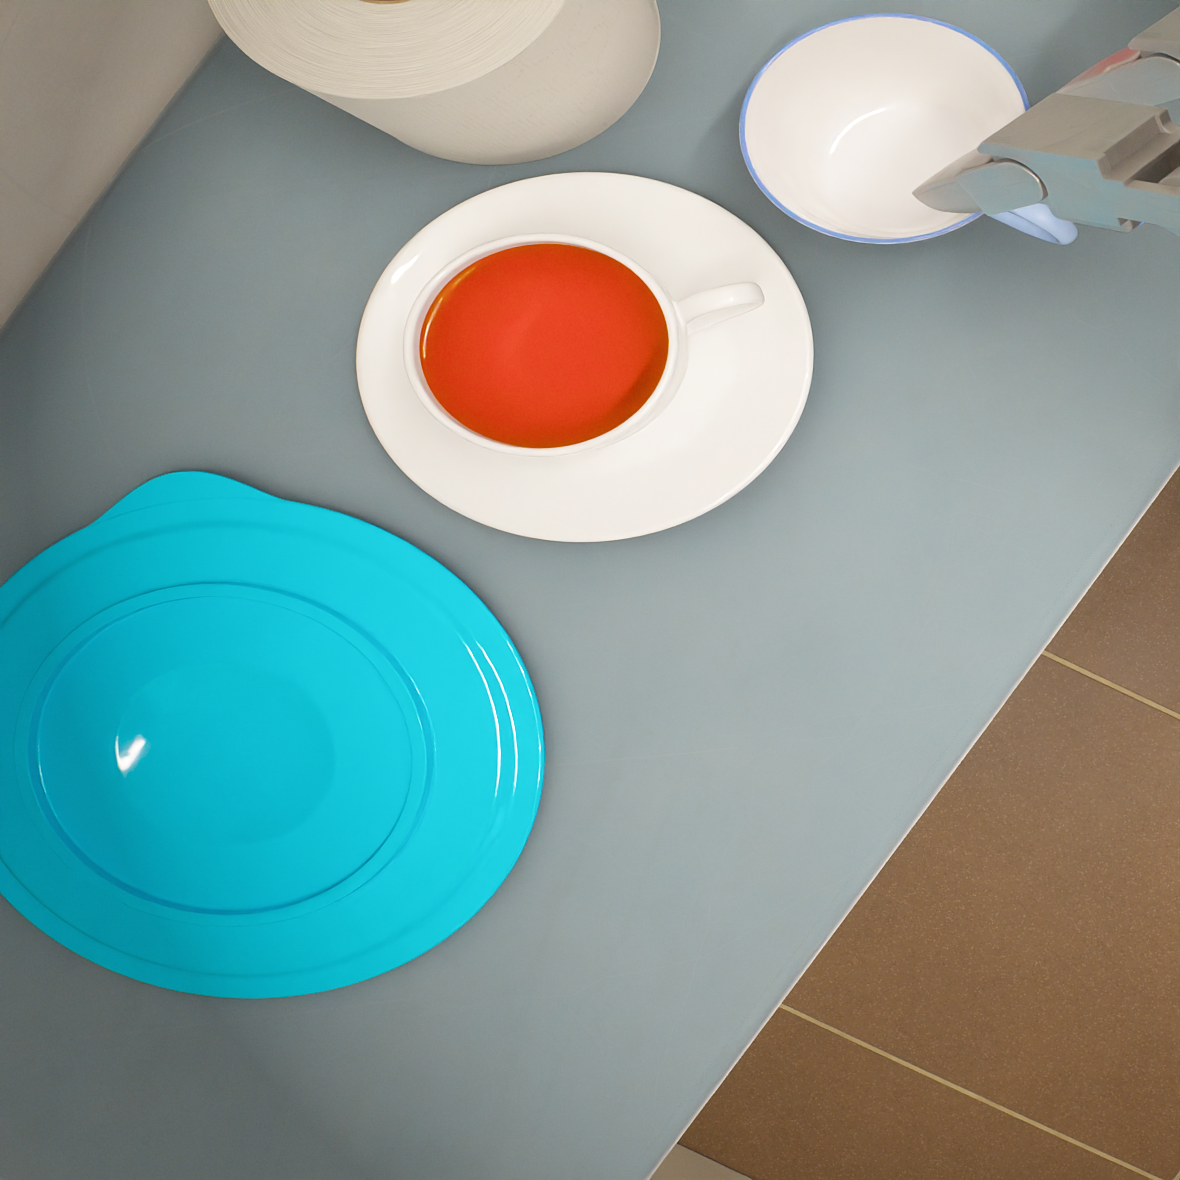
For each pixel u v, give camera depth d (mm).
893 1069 1390
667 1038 526
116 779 516
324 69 440
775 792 529
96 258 537
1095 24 541
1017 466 534
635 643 531
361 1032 525
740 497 534
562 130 515
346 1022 526
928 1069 1391
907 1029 1392
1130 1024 1393
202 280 536
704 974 527
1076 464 534
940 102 528
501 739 520
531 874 528
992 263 537
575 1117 524
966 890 1397
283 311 536
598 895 528
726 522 533
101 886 510
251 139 538
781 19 541
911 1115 1389
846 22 474
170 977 521
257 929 516
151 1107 524
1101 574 1410
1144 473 534
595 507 522
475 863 520
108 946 519
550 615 532
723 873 528
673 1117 525
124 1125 524
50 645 517
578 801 529
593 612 532
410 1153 524
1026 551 533
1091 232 538
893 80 519
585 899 528
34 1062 525
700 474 522
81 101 506
